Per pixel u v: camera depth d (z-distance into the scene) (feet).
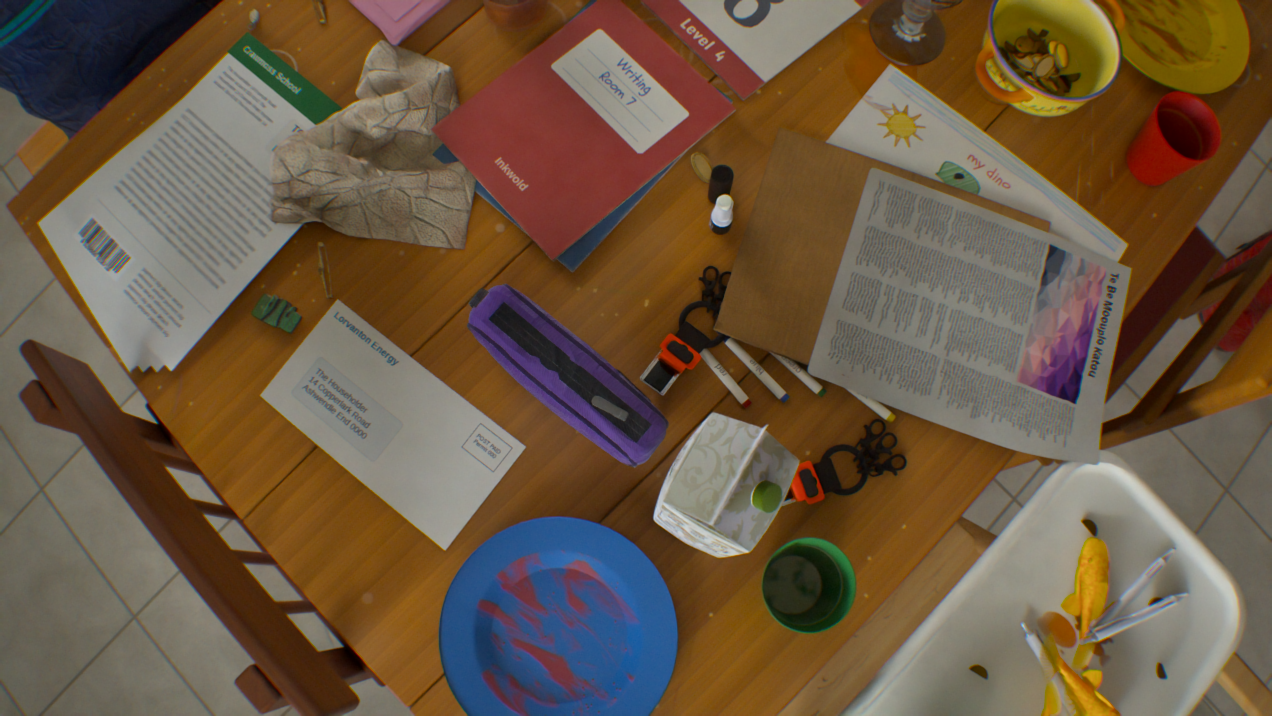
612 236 2.911
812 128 2.983
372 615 2.667
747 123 2.990
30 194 2.994
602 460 2.758
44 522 5.183
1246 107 2.997
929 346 2.801
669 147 2.945
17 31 2.933
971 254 2.865
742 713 2.590
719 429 2.037
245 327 2.867
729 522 1.942
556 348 2.651
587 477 2.748
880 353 2.792
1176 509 5.091
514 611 2.649
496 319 2.669
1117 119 2.984
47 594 5.086
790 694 2.599
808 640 2.632
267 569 5.113
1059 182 2.933
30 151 4.117
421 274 2.894
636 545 2.702
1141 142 2.791
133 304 2.873
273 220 2.841
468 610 2.612
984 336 2.805
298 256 2.916
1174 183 2.930
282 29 3.107
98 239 2.929
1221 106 2.997
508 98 2.991
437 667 2.632
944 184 2.919
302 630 5.036
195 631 5.037
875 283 2.847
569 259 2.880
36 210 2.979
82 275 2.902
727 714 2.590
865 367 2.776
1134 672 2.549
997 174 2.940
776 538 2.699
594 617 2.642
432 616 2.665
